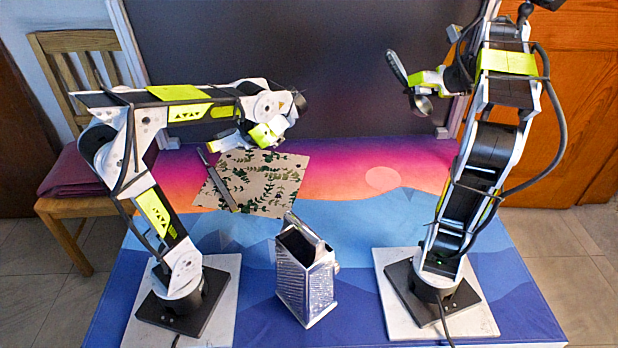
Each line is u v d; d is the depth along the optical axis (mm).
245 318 751
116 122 454
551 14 1293
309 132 1164
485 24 621
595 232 1835
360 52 990
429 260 705
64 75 1534
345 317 748
